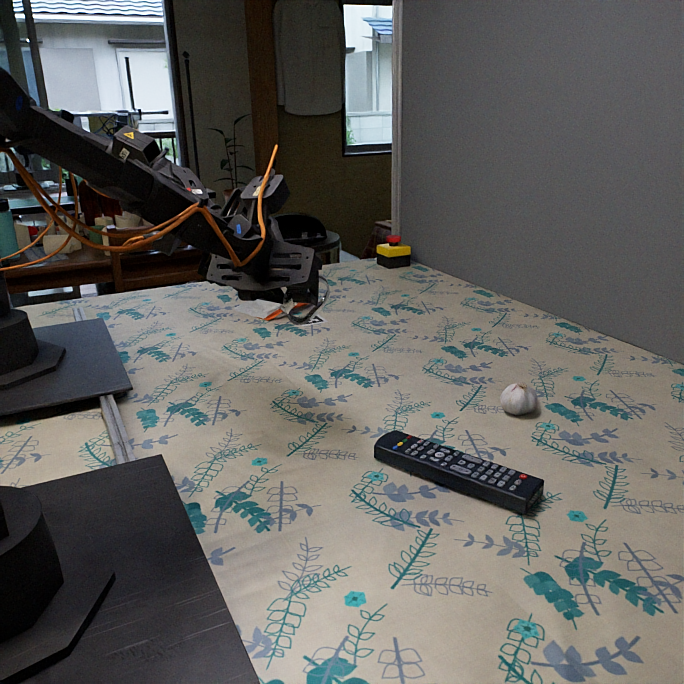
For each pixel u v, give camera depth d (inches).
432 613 22.42
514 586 23.56
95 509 26.87
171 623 20.89
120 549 24.42
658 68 40.20
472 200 59.39
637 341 45.27
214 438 34.44
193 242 26.23
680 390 38.66
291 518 27.69
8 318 40.95
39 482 30.80
